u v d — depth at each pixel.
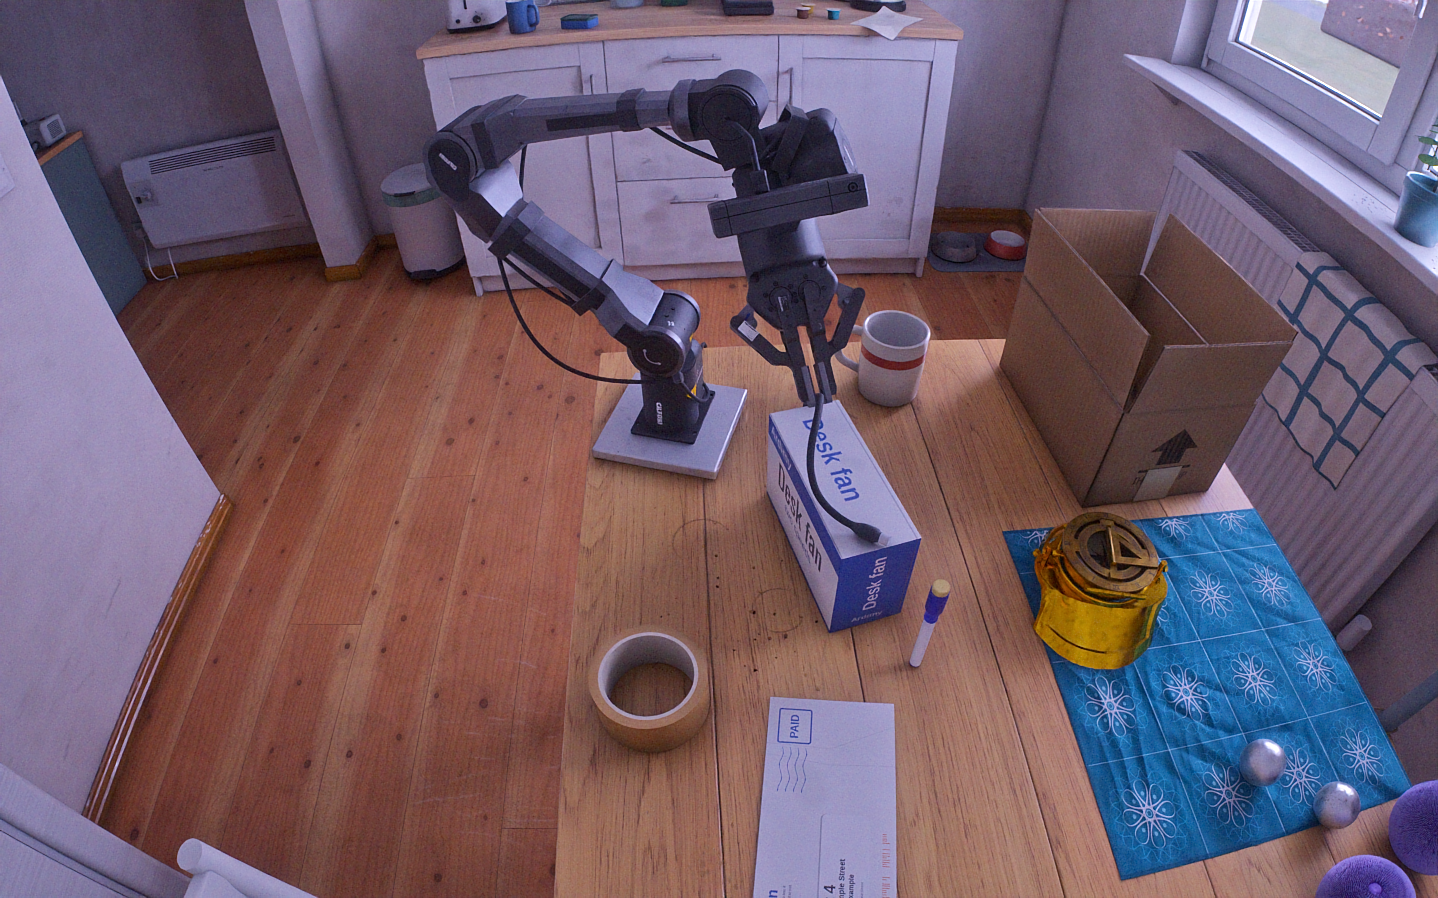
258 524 1.734
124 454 1.361
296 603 1.562
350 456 1.918
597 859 0.534
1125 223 0.851
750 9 1.973
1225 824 0.530
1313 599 1.321
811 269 0.656
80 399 1.224
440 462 1.901
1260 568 0.727
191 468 1.609
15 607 1.015
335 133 2.379
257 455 1.921
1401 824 0.468
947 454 0.862
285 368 2.219
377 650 1.484
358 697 1.400
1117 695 0.628
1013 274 2.604
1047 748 0.596
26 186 1.040
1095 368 0.742
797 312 0.658
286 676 1.423
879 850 0.536
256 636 1.491
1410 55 1.065
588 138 2.117
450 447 1.943
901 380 0.888
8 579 1.005
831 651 0.674
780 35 1.941
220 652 1.454
